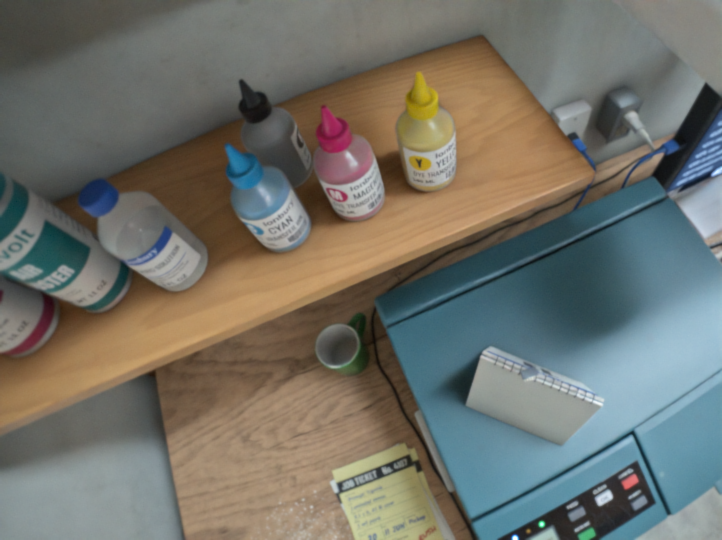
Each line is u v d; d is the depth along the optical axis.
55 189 0.408
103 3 0.298
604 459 0.480
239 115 0.464
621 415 0.504
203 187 0.417
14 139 0.344
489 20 0.514
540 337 0.557
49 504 0.485
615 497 0.470
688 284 0.587
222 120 0.458
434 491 0.668
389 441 0.709
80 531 0.509
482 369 0.435
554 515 0.458
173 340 0.338
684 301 0.575
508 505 0.459
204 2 0.342
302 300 0.363
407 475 0.679
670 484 0.479
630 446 0.487
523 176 0.414
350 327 0.714
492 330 0.563
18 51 0.292
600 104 0.788
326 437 0.712
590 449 0.486
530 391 0.426
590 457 0.490
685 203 0.921
